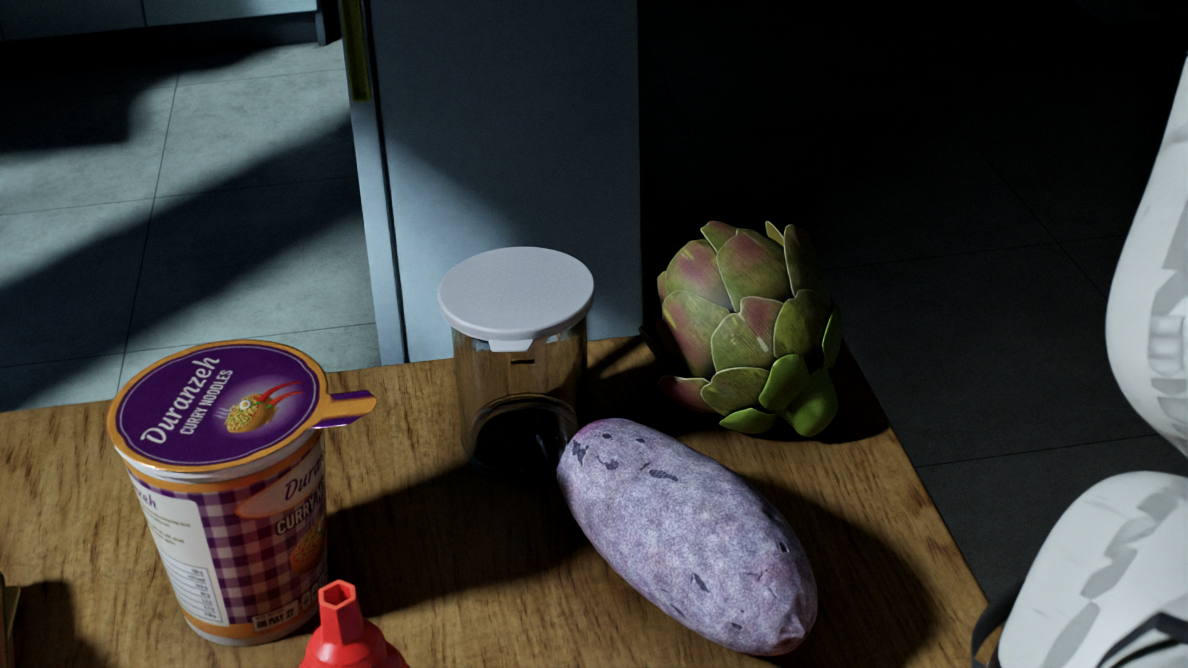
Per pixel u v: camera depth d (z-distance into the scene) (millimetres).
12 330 2738
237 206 3118
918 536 715
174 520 624
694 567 624
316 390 645
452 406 818
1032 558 2124
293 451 622
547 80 2222
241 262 2919
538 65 2211
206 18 3744
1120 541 394
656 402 815
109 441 802
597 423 693
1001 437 2363
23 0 3645
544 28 2180
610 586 693
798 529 722
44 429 813
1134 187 3049
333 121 3457
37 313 2786
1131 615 383
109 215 3106
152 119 3506
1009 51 3663
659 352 783
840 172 3149
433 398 825
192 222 3066
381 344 2487
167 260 2936
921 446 2351
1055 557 410
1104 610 388
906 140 3266
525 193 2322
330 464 778
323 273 2871
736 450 776
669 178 3153
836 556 705
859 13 3908
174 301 2804
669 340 766
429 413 813
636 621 673
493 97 2242
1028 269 2791
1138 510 397
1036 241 2878
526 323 708
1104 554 396
